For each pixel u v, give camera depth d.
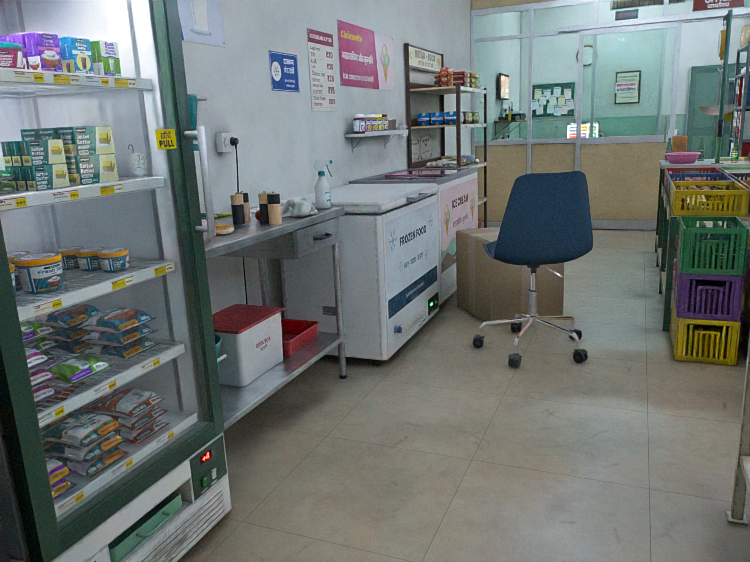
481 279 3.862
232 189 3.031
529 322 3.297
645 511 1.963
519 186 2.946
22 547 1.373
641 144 6.581
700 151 5.089
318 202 2.889
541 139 6.981
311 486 2.186
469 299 4.068
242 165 3.098
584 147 6.801
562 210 2.968
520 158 7.130
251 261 3.215
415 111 5.429
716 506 1.972
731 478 2.119
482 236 3.880
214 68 2.856
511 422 2.584
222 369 2.506
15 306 1.260
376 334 3.156
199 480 1.847
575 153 6.846
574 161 6.917
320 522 1.983
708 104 8.635
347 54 4.120
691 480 2.118
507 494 2.086
